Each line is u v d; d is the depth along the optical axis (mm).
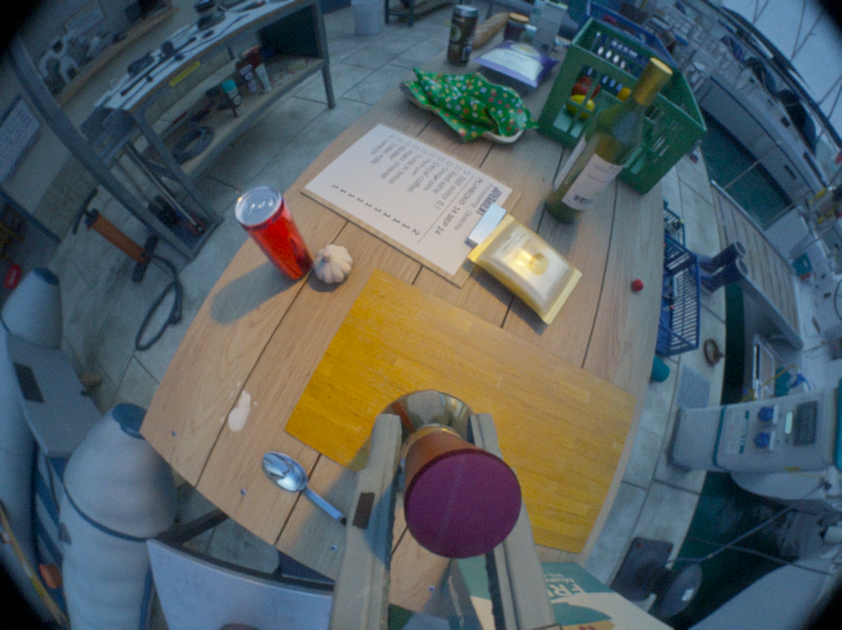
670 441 1173
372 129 511
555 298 400
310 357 369
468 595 207
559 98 465
